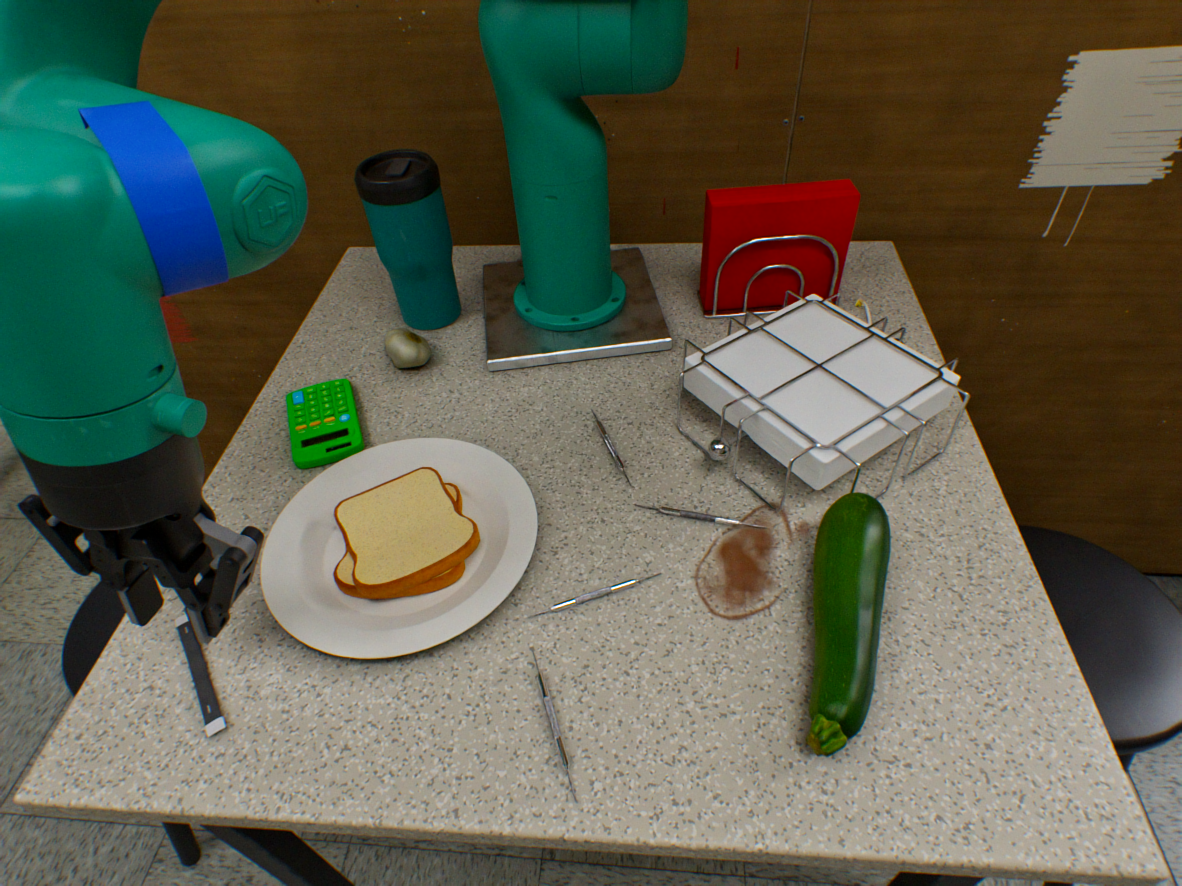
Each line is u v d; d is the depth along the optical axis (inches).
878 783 17.05
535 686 19.26
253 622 21.18
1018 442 44.41
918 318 29.89
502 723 18.59
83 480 13.10
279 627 21.01
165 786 17.92
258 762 18.22
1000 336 38.93
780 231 28.21
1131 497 47.03
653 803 17.01
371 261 35.69
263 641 20.71
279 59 31.81
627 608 20.81
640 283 31.87
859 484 23.66
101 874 43.14
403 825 16.99
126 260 11.53
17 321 10.96
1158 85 29.45
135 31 14.43
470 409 27.38
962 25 28.54
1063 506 48.23
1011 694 18.39
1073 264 35.51
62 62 13.31
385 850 43.22
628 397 27.37
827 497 23.34
